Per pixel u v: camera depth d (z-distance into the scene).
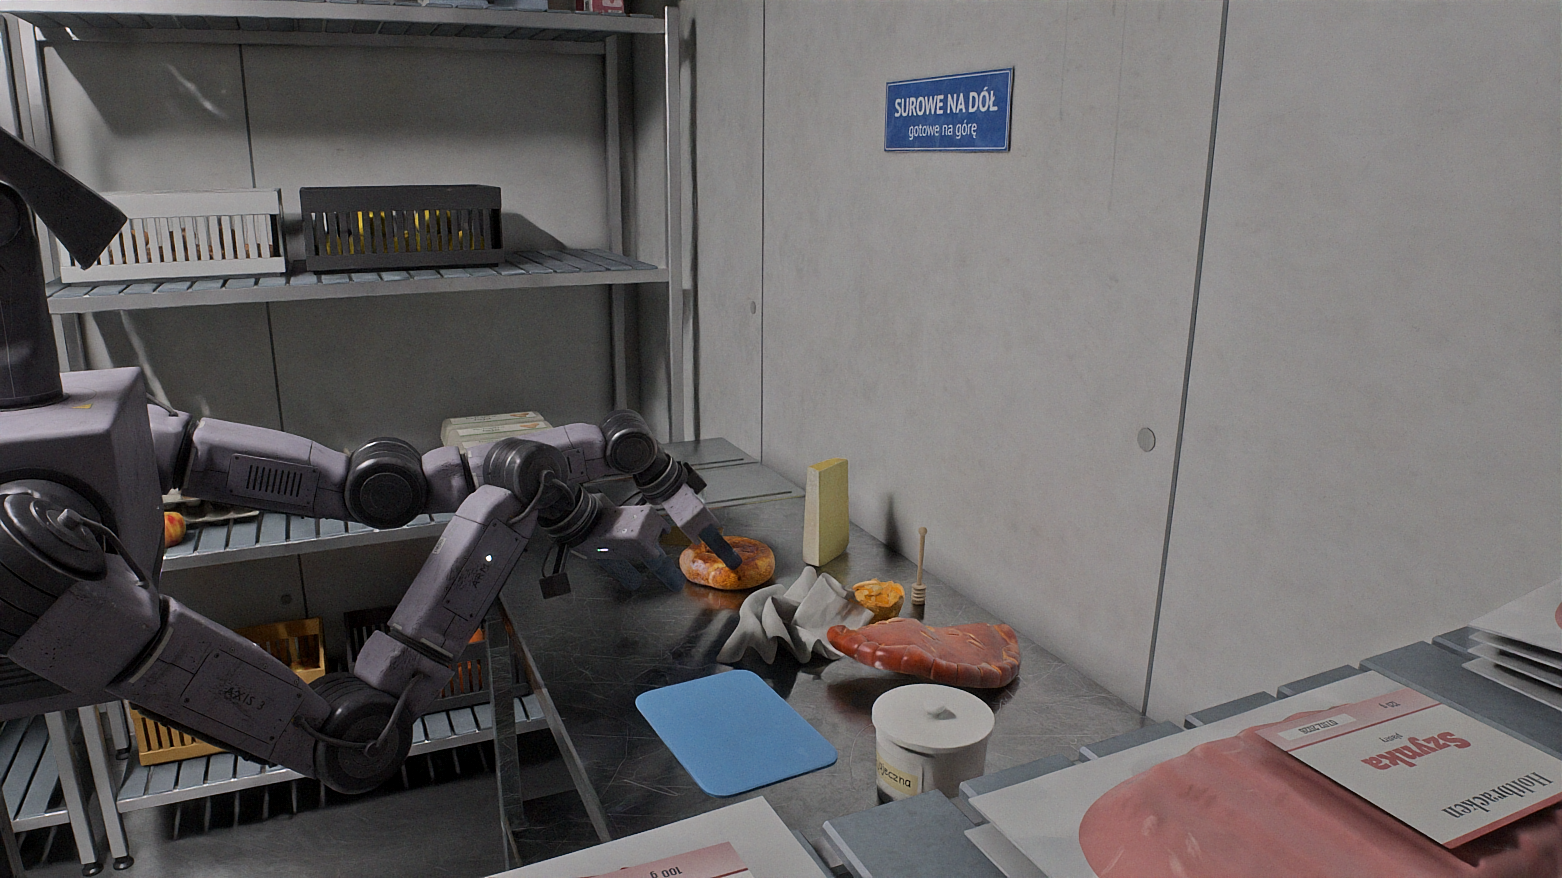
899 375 1.533
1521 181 0.702
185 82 2.170
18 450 0.785
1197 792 0.327
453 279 2.035
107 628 0.744
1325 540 0.888
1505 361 0.727
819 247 1.729
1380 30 0.786
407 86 2.362
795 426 1.895
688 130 2.246
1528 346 0.711
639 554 1.087
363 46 2.282
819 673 1.192
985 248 1.303
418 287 2.011
